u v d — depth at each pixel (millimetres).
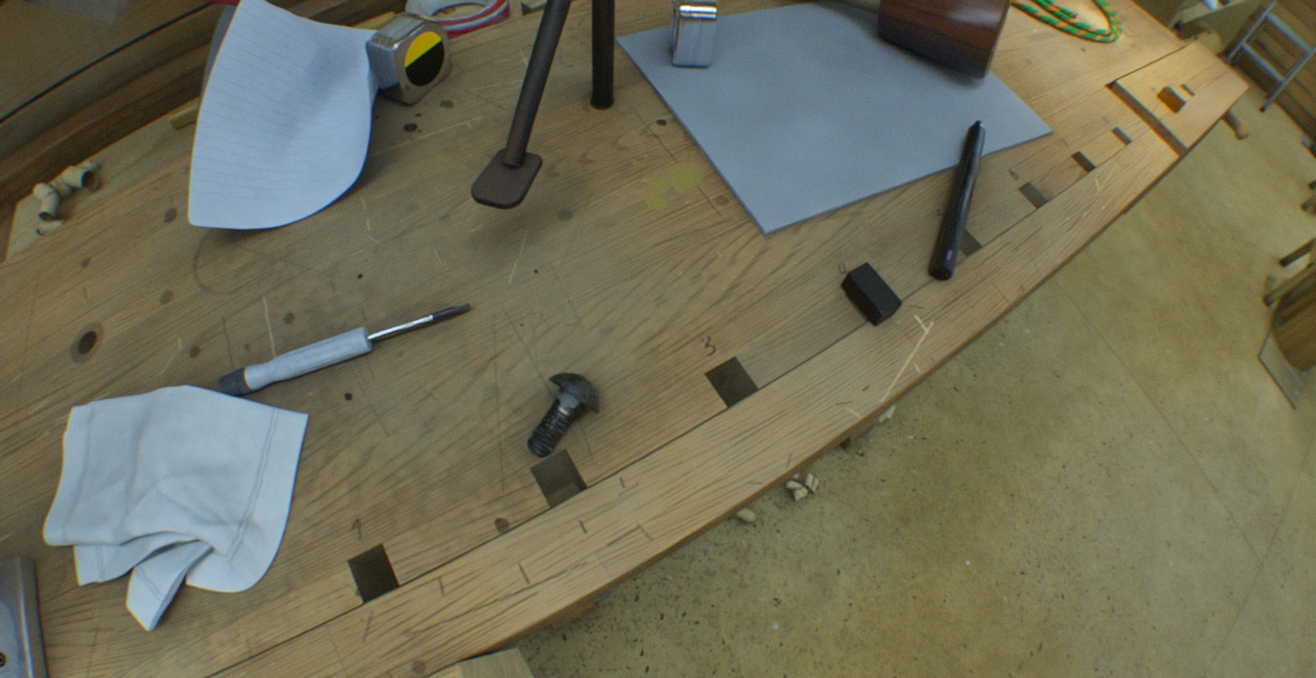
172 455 246
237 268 338
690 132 412
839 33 501
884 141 423
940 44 445
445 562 261
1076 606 1031
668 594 1045
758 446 300
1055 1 634
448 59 431
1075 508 1150
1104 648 977
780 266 360
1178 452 1227
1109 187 434
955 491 1169
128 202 364
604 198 380
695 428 304
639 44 466
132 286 325
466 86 435
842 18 517
